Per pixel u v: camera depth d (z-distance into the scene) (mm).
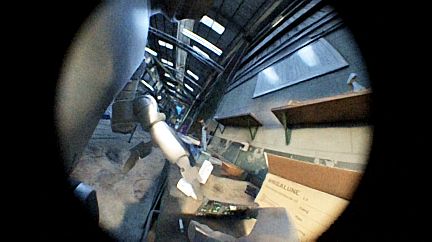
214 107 2691
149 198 565
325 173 87
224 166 656
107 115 570
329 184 72
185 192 198
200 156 563
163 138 119
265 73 1236
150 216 110
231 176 580
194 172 124
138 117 114
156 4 60
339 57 222
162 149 113
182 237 62
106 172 435
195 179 121
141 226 244
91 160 367
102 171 401
